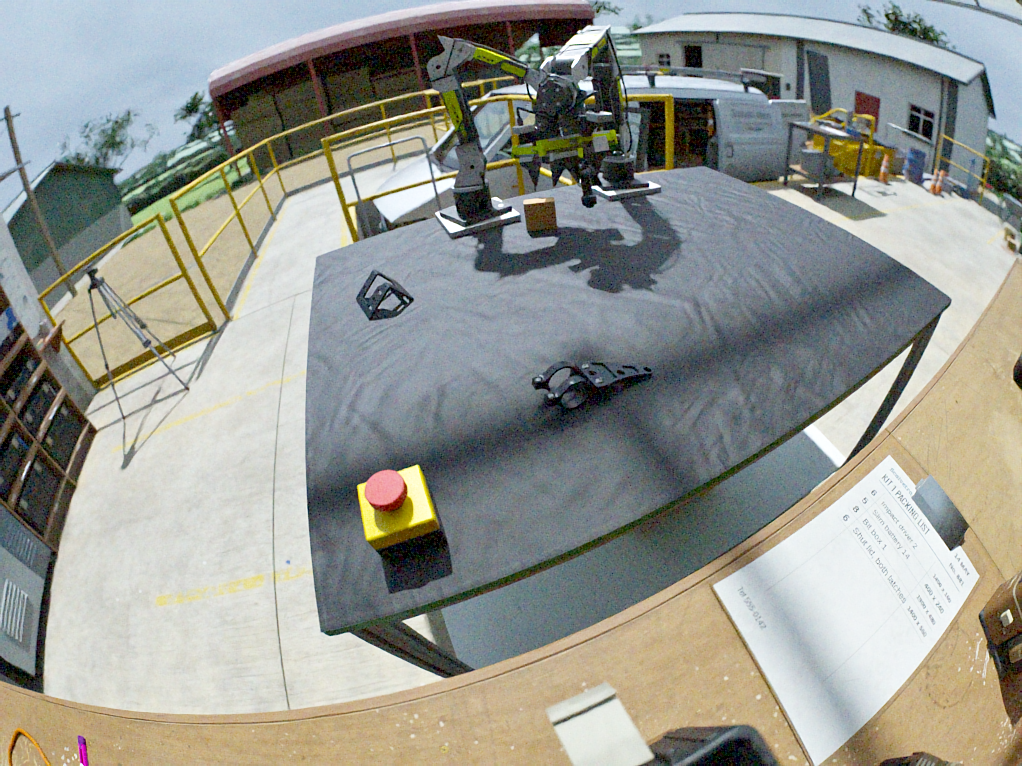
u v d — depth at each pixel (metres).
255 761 0.209
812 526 0.318
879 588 0.246
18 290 1.546
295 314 2.683
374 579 0.370
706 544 0.958
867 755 0.135
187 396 2.171
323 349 0.684
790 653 0.237
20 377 1.333
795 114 3.710
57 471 1.533
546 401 0.484
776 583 0.289
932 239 2.614
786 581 0.287
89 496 1.595
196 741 0.211
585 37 0.704
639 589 0.907
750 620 0.271
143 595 1.156
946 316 1.741
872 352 0.492
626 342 0.587
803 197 3.370
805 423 0.439
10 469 1.095
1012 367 0.366
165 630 1.049
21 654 0.591
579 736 0.174
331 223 4.174
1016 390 0.330
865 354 0.492
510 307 0.694
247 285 3.315
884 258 0.703
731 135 3.500
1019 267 0.617
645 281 0.705
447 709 0.261
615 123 0.931
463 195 0.951
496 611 0.920
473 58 0.725
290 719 0.248
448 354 0.622
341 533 0.414
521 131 0.780
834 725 0.172
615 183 1.053
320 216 4.515
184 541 1.375
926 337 0.639
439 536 0.381
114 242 1.970
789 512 0.340
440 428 0.513
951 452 0.318
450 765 0.223
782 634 0.253
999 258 2.298
